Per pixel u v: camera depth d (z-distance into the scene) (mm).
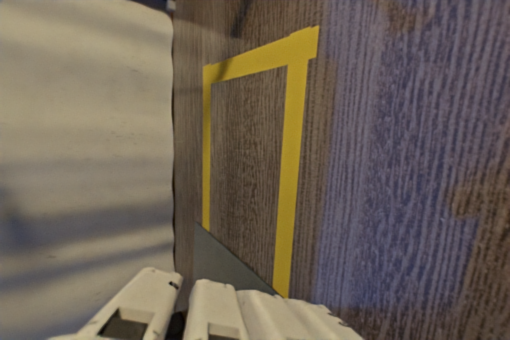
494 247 187
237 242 476
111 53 582
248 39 402
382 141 246
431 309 223
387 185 245
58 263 595
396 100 233
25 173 532
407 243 235
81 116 574
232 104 454
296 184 342
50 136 541
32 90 519
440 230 213
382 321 260
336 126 286
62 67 536
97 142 597
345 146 279
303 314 91
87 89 576
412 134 225
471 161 193
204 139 553
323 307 99
